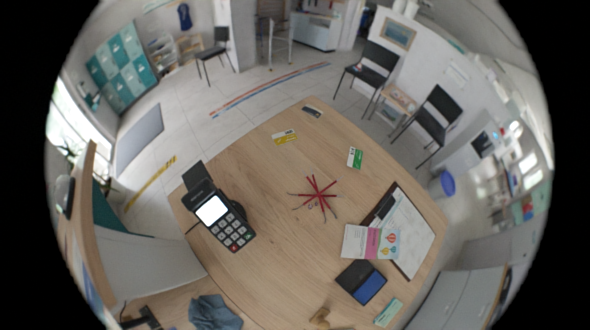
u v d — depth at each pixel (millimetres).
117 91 1076
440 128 1106
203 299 236
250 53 1833
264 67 2105
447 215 1127
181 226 336
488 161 1866
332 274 322
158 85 1922
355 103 1809
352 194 440
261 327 221
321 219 398
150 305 143
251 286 288
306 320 245
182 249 268
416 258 329
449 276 595
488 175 1587
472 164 824
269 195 419
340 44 2608
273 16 2887
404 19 793
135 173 1050
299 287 300
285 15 3139
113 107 1149
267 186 432
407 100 1298
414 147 1560
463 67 621
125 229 124
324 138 534
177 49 1880
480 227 986
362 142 543
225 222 286
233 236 290
